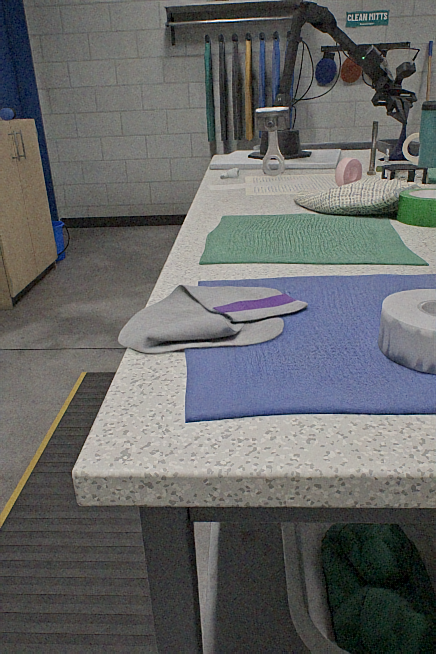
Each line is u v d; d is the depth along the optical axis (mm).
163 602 420
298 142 1698
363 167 1535
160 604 421
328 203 944
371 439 346
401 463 323
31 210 3296
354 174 1206
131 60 4337
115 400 404
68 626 1192
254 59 4289
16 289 3061
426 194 920
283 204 1079
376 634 821
